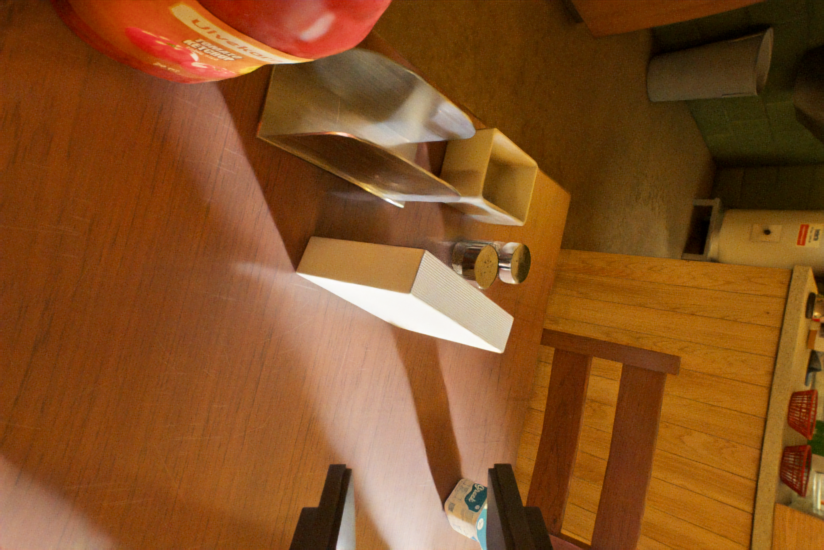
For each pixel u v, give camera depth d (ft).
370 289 1.094
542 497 3.156
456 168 1.562
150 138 0.962
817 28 8.938
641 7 6.409
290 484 1.310
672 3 6.246
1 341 0.841
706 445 5.626
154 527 1.062
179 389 1.062
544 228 2.170
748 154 13.442
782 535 5.163
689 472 5.668
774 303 5.534
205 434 1.118
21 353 0.861
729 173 14.329
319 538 0.442
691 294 6.014
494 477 0.523
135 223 0.960
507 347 2.059
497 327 1.269
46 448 0.905
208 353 1.099
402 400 1.603
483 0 5.716
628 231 10.049
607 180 8.962
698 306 5.945
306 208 1.240
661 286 6.226
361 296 1.224
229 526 1.192
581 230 8.427
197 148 1.028
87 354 0.929
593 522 6.139
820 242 11.577
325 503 0.483
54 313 0.885
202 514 1.137
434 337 1.688
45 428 0.899
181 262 1.032
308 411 1.324
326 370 1.352
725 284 5.832
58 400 0.906
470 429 1.923
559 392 3.210
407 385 1.613
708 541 5.462
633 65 9.157
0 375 0.847
